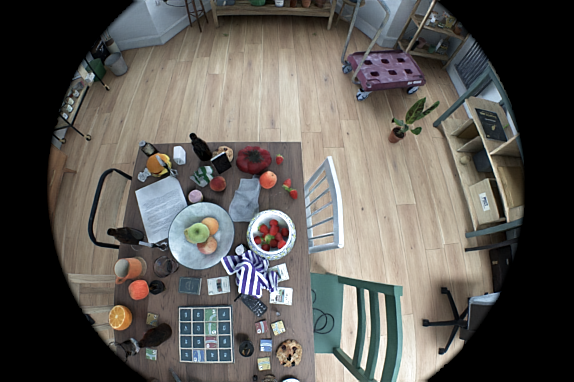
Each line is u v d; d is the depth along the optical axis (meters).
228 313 0.785
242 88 2.117
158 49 2.297
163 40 2.299
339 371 1.318
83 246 1.498
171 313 0.775
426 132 2.057
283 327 0.775
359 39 2.516
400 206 1.764
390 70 2.031
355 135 1.987
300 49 2.373
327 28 2.529
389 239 1.662
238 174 0.994
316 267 1.563
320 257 1.589
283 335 0.773
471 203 1.680
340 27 2.584
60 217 1.557
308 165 1.852
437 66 2.457
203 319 0.771
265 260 0.768
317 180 1.807
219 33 2.424
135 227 0.882
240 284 0.738
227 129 1.937
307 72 2.242
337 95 2.148
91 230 0.781
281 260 0.872
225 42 2.364
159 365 0.698
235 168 1.004
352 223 1.693
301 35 2.471
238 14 2.322
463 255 1.638
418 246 1.652
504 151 1.392
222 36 2.404
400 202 1.777
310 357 0.749
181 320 0.764
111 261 1.482
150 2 1.842
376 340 0.715
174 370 0.698
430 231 1.700
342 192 1.781
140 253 0.846
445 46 2.198
